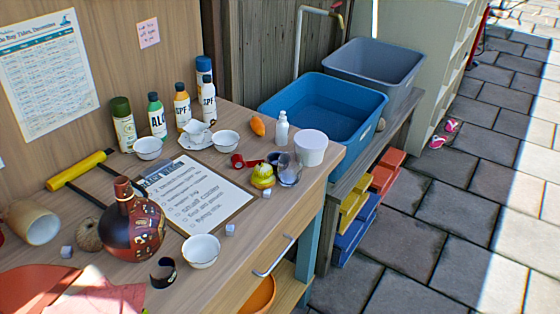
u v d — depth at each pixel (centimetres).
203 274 91.0
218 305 96.0
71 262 92.0
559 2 566.5
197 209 106.0
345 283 191.6
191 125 128.9
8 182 101.1
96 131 118.2
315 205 133.1
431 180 253.9
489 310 183.8
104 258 93.3
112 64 114.6
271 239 103.8
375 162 237.6
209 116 136.8
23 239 96.5
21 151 101.0
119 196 82.2
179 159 121.9
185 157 122.8
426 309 182.8
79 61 105.3
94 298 82.7
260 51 183.8
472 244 213.9
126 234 83.7
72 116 109.4
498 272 200.5
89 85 110.4
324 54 244.7
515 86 359.3
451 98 320.4
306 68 230.9
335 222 172.6
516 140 292.5
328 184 166.3
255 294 164.2
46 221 99.1
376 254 206.0
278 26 189.2
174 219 103.0
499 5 505.5
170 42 130.3
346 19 235.7
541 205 242.0
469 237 217.7
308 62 230.3
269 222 104.2
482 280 196.3
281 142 128.8
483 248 212.1
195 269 92.0
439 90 240.8
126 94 122.7
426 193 243.8
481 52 415.6
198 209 106.1
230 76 159.9
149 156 118.2
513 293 191.3
